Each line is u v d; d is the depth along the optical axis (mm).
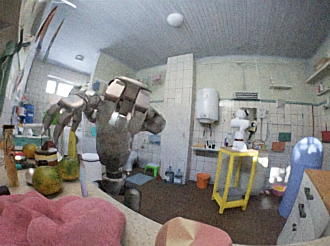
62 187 208
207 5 1075
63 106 269
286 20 802
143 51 2354
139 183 2026
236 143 1368
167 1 1080
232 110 2132
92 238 66
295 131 1505
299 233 235
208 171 2243
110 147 545
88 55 2301
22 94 1414
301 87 1443
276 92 1728
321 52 807
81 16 1106
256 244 577
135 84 236
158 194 1714
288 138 1502
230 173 1207
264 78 1846
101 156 547
